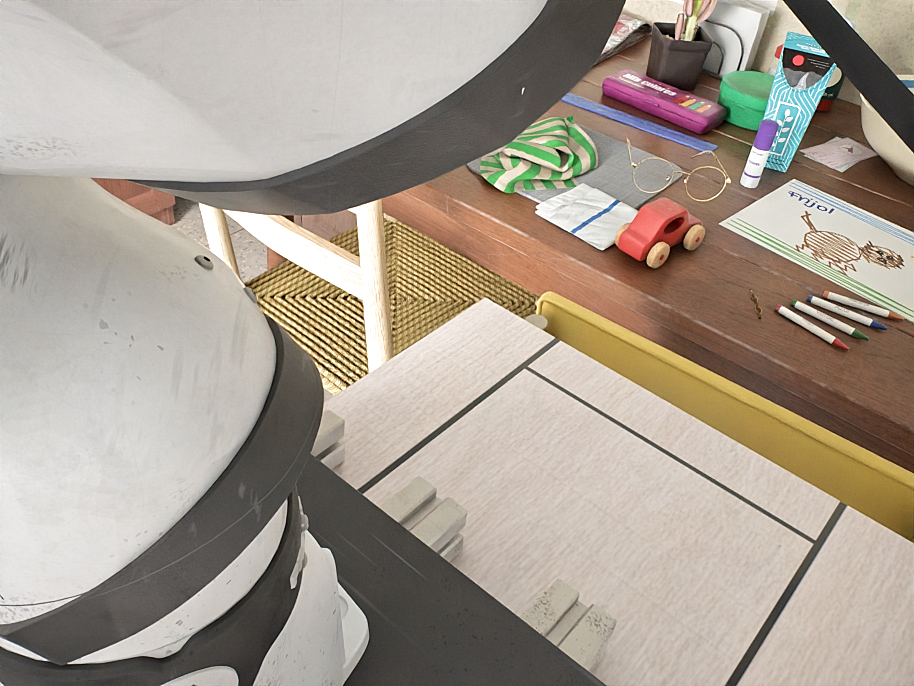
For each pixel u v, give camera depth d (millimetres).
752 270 1009
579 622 428
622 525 531
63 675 236
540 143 1148
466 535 514
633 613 481
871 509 667
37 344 190
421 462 558
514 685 392
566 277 1090
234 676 267
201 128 135
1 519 195
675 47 1386
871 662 470
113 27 104
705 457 585
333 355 1268
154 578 217
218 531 220
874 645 479
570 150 1184
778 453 698
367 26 123
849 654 473
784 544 531
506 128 155
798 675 460
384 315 1044
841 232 1102
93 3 99
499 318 689
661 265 999
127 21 104
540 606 433
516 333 676
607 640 437
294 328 1312
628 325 1059
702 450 590
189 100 124
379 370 626
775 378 885
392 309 1381
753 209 1129
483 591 430
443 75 138
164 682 248
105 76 118
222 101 127
